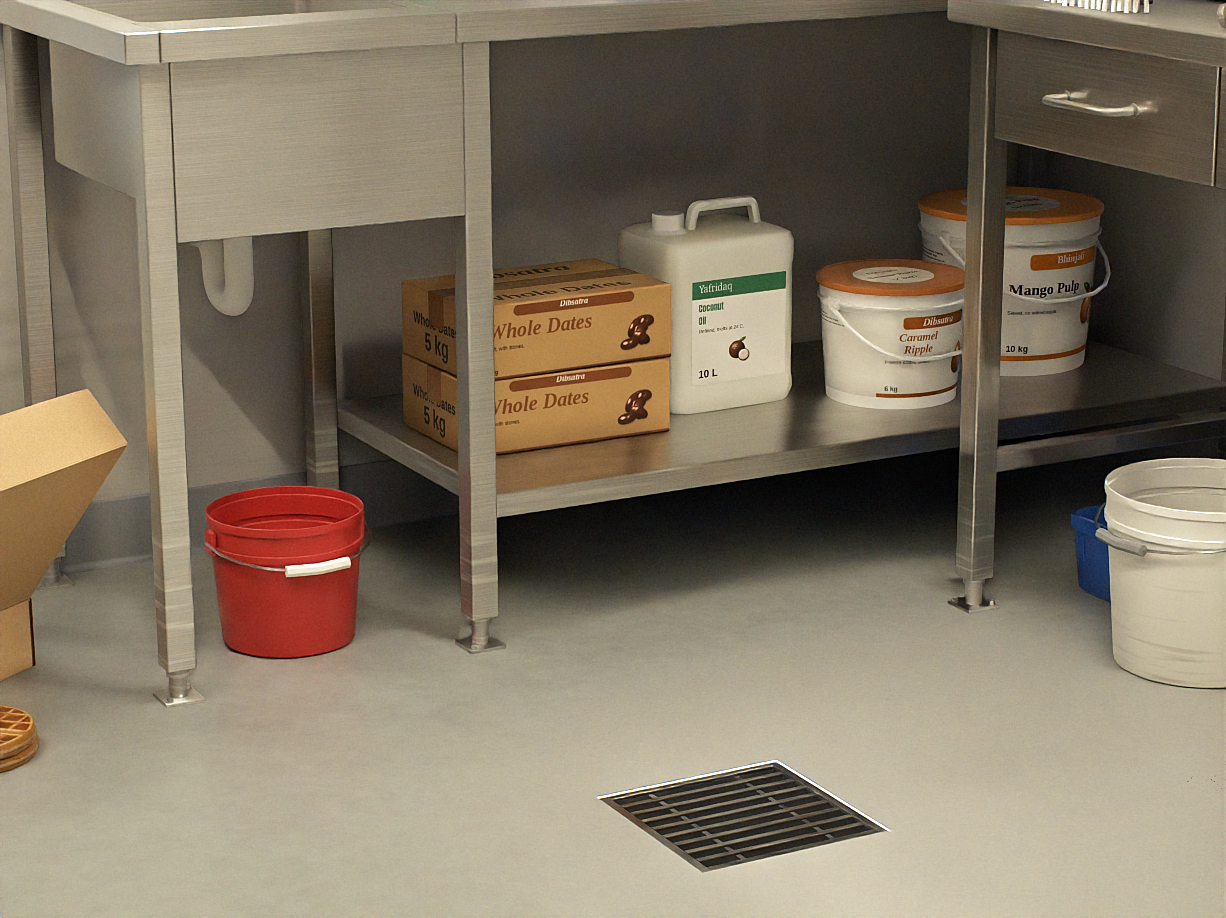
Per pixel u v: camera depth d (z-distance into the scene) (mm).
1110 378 4401
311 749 3452
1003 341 4399
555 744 3466
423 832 3197
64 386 4097
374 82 3537
